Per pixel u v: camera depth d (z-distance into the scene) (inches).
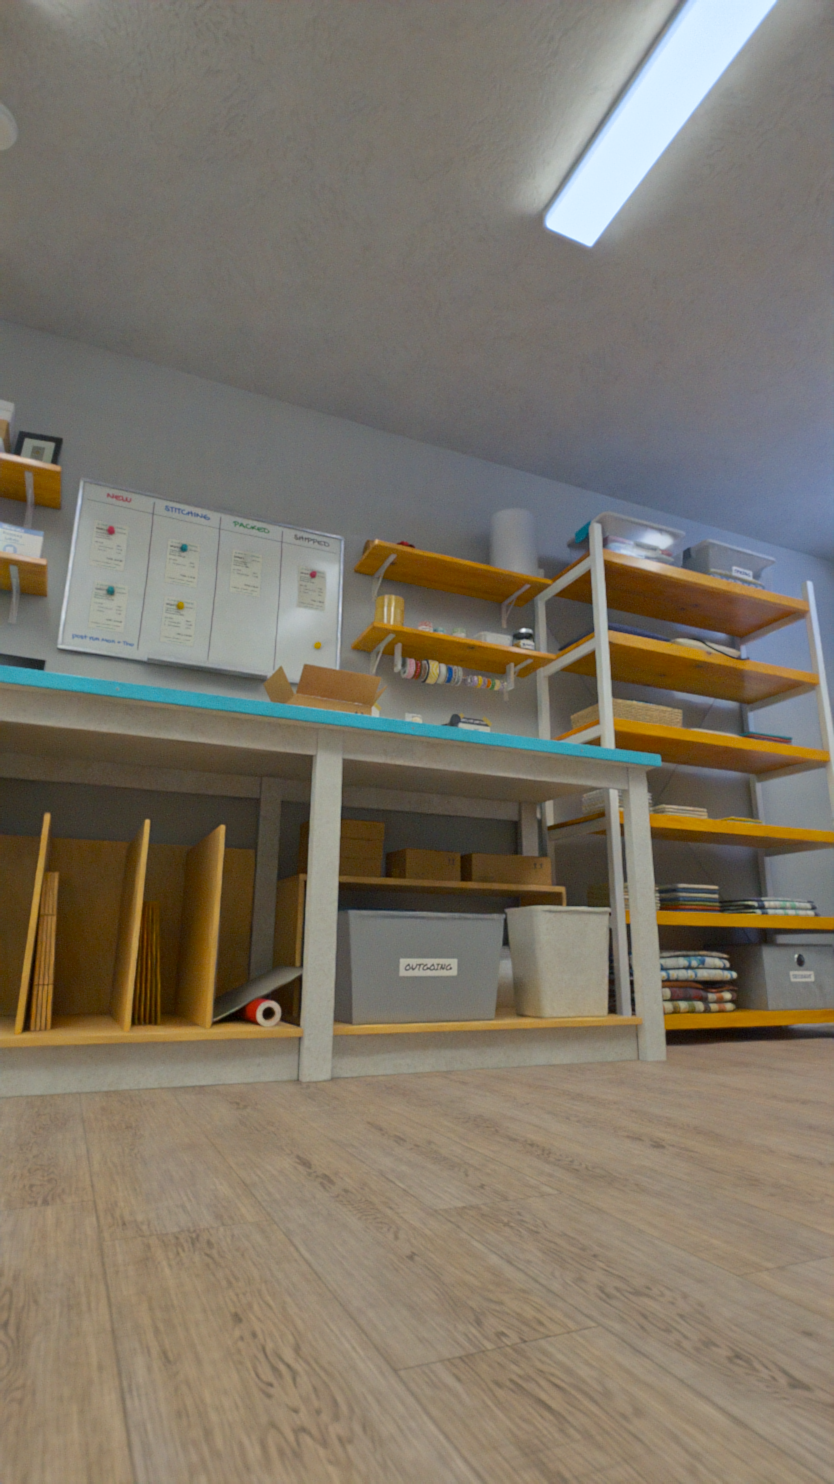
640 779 96.42
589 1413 20.07
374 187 87.35
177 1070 68.77
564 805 124.69
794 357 111.69
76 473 104.95
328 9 70.92
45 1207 35.97
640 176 83.36
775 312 103.92
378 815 111.03
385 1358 22.73
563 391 118.73
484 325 106.39
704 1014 104.50
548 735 124.39
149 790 98.92
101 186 87.45
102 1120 54.70
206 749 89.50
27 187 87.62
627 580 126.03
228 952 96.47
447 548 127.45
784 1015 110.13
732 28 70.01
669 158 83.96
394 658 118.33
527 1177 41.37
